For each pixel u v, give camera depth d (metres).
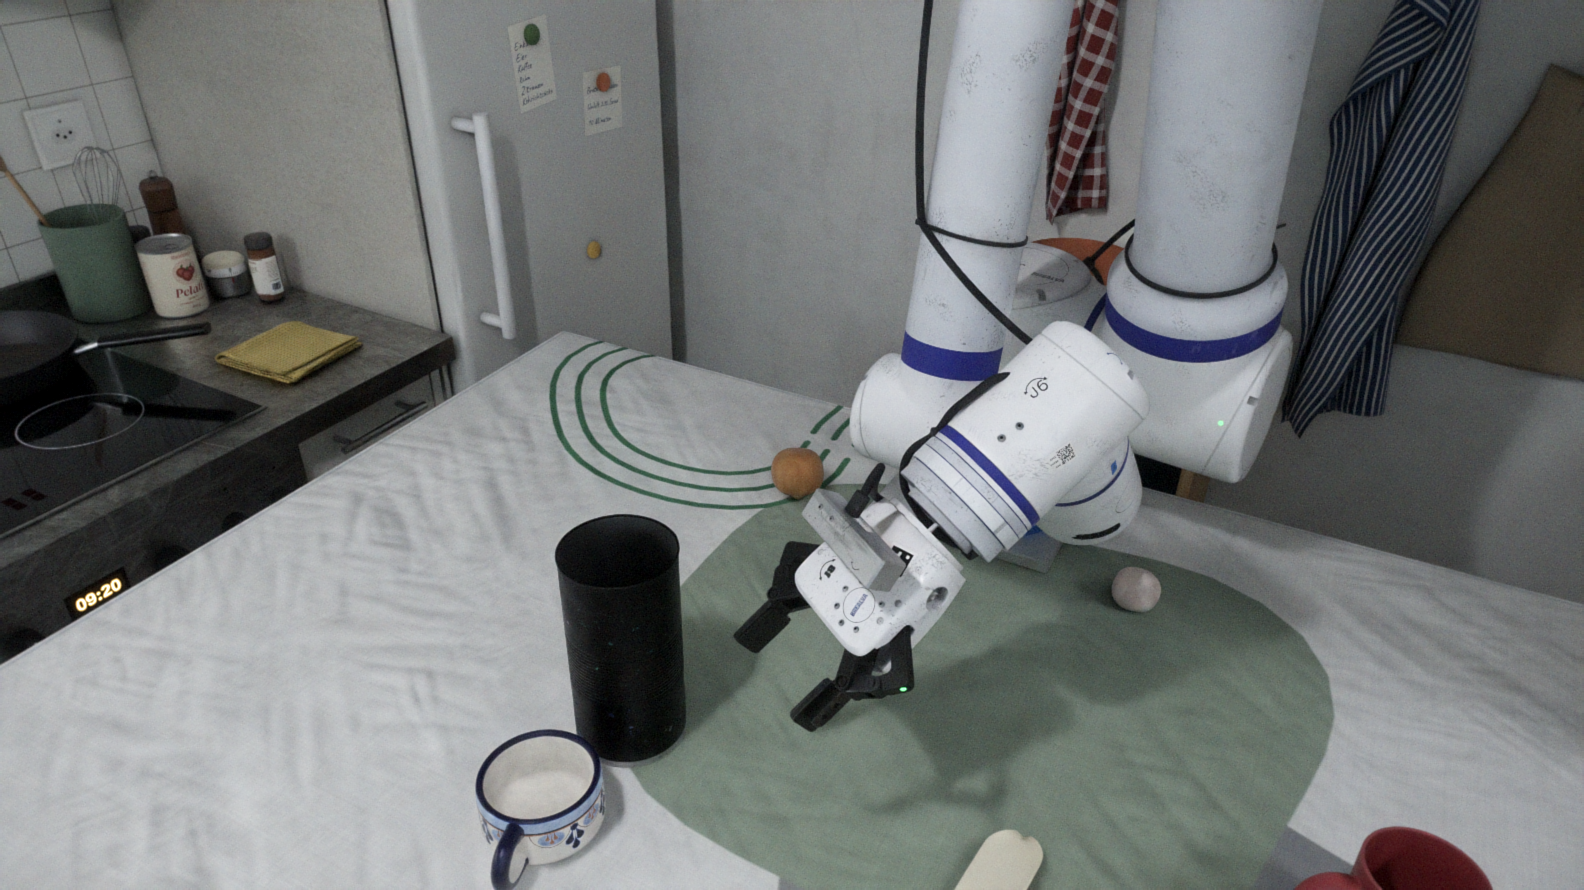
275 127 1.682
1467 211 1.529
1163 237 0.963
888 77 1.886
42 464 1.370
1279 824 0.931
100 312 1.706
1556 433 1.632
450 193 1.604
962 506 0.790
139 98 1.814
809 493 1.302
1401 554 1.825
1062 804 0.945
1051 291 1.119
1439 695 1.064
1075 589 1.190
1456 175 1.546
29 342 1.632
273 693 1.045
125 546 1.342
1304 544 1.266
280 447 1.476
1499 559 1.753
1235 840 0.917
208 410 1.486
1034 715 1.032
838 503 0.807
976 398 0.824
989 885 0.866
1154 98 0.904
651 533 0.954
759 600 1.168
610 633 0.892
